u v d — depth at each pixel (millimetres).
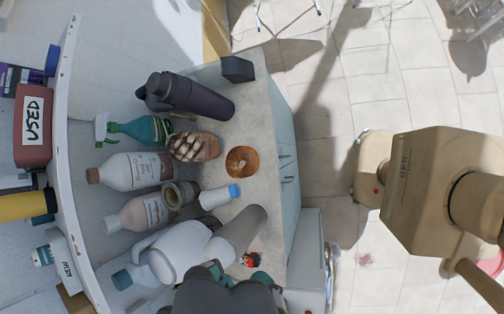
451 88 719
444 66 720
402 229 367
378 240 1008
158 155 493
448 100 741
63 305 172
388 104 940
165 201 458
